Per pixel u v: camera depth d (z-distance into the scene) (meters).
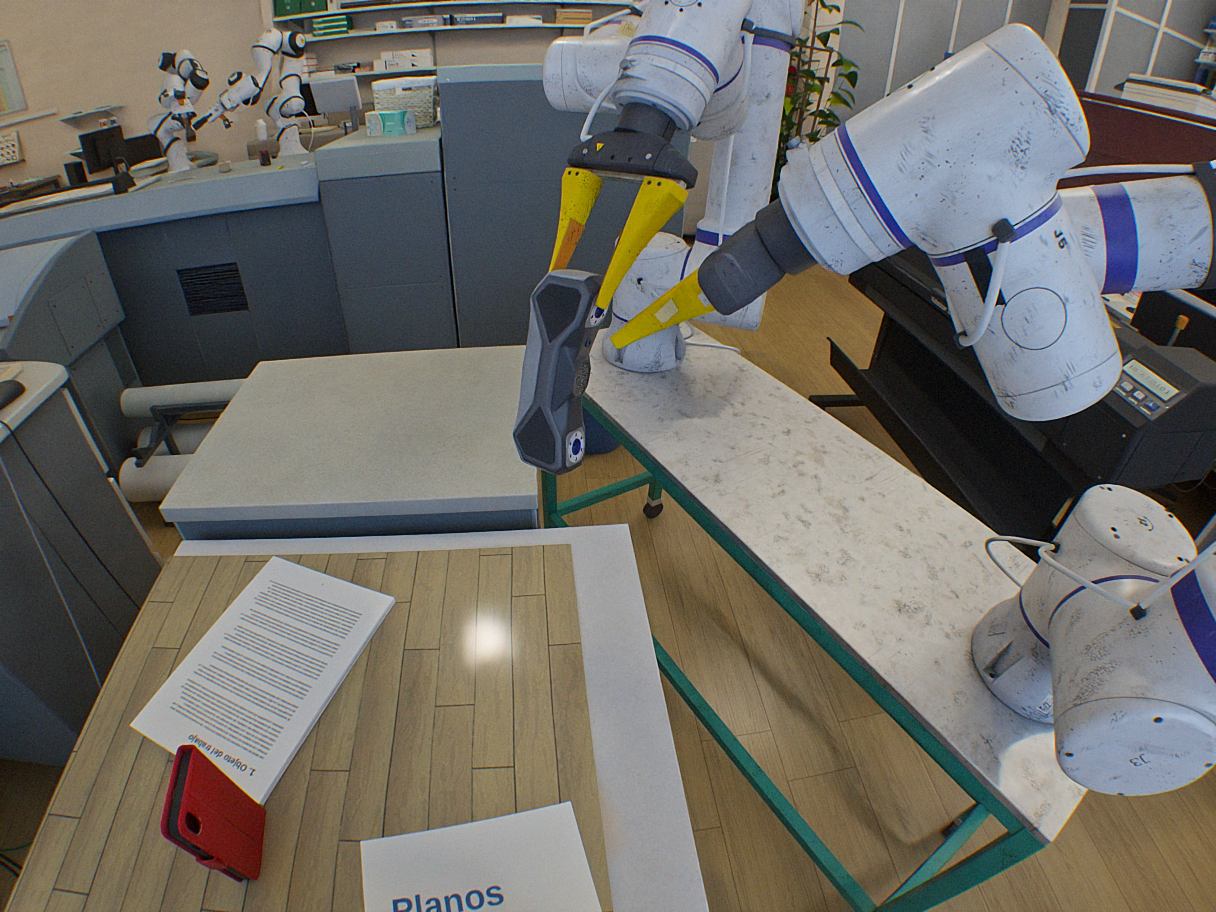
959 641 0.736
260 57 2.228
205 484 0.802
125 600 1.133
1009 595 0.802
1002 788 0.557
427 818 0.495
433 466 0.863
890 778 1.255
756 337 3.230
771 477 1.028
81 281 1.622
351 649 0.636
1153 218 0.346
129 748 0.502
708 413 1.190
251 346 2.315
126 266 1.990
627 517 2.017
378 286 2.127
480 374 1.090
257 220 2.001
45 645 0.860
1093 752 0.412
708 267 0.389
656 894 0.450
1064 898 0.960
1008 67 0.256
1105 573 0.504
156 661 0.596
